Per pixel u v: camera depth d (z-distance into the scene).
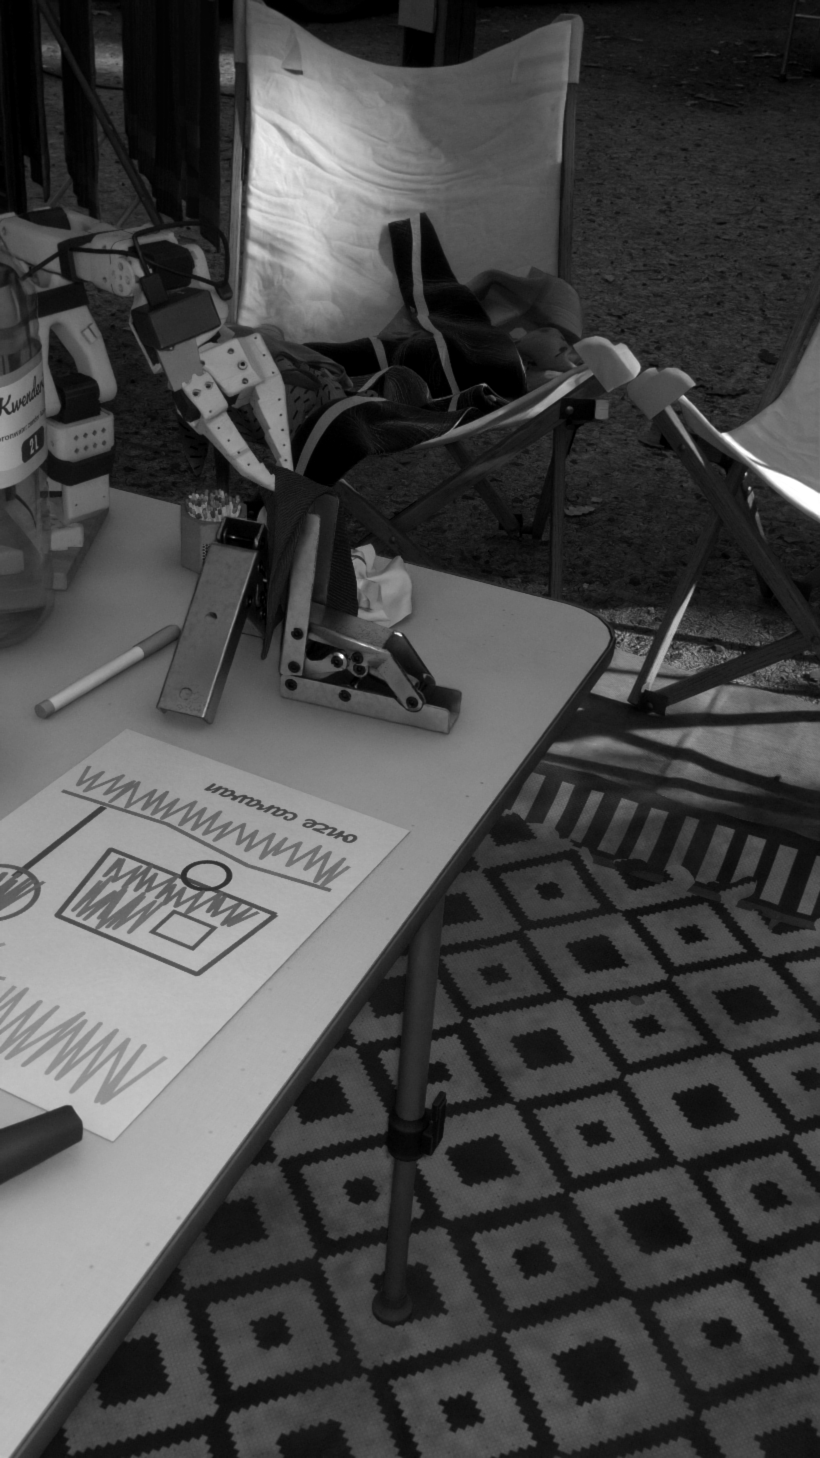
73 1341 0.677
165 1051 0.822
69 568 1.234
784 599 2.229
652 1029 1.875
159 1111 0.788
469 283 2.623
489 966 1.950
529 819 2.212
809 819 2.262
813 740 2.442
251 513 2.959
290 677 1.110
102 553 1.290
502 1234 1.612
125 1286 0.701
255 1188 1.640
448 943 1.981
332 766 1.053
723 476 3.289
